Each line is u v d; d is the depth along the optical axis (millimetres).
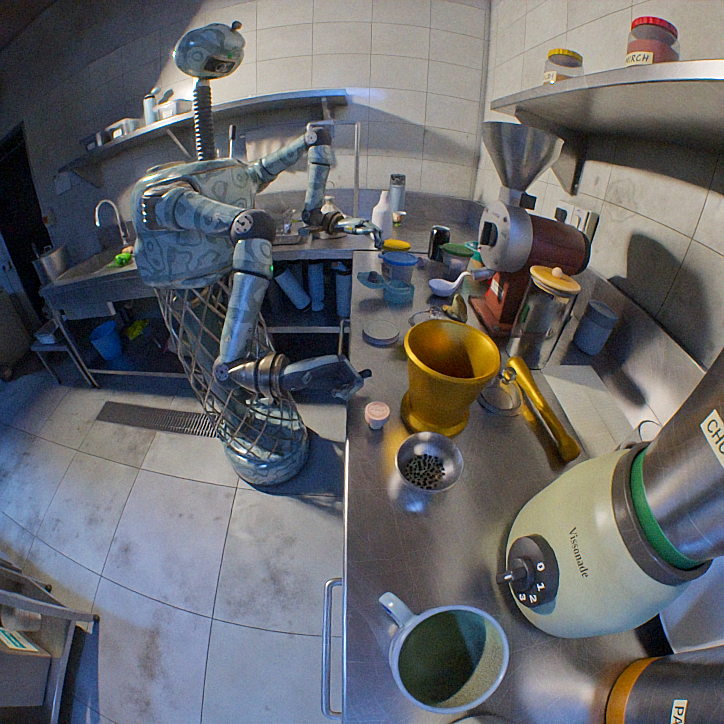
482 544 252
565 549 152
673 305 343
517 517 256
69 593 505
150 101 800
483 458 342
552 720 79
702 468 73
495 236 471
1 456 845
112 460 1083
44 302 1957
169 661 464
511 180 396
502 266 480
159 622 572
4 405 1165
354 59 874
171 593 679
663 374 360
